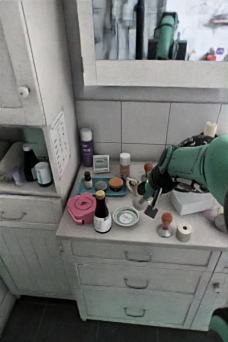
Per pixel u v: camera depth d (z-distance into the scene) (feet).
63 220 2.943
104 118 3.510
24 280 4.319
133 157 3.871
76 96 3.378
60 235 2.771
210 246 2.626
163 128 3.513
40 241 3.546
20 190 3.022
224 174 0.805
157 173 1.744
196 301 3.559
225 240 2.675
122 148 3.789
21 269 4.093
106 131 3.636
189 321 3.984
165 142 3.653
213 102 3.240
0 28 1.878
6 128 3.686
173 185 1.714
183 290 3.450
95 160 3.560
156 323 4.157
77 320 4.573
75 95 3.370
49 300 4.874
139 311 3.991
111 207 3.104
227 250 2.635
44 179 2.988
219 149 0.874
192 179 1.187
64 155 3.011
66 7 2.745
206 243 2.649
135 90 3.247
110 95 3.323
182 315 3.928
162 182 1.726
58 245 3.561
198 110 3.299
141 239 2.706
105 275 3.406
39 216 3.205
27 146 2.940
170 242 2.668
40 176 2.956
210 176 0.905
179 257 2.983
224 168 0.806
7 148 3.568
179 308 3.792
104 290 3.628
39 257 3.810
